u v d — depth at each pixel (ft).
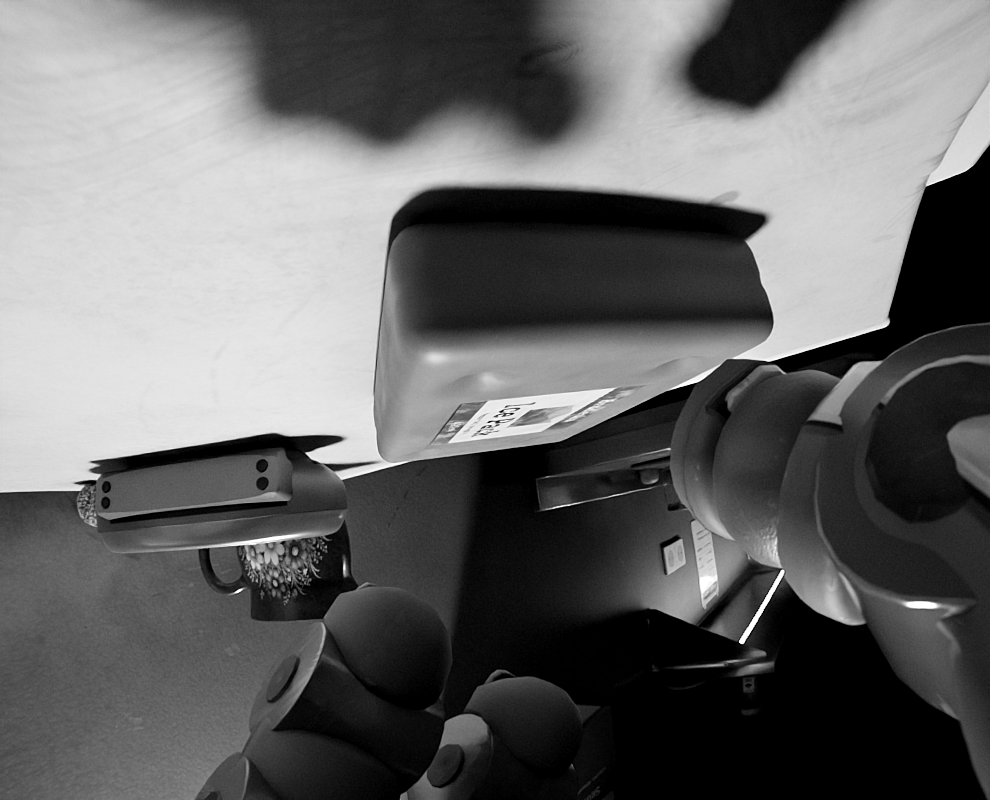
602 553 3.836
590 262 0.329
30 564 1.134
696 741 4.673
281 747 0.166
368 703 0.195
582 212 0.344
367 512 2.303
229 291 0.360
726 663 3.855
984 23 0.175
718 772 5.153
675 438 0.215
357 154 0.246
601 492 3.770
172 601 1.506
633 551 4.252
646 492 4.722
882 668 9.437
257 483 0.865
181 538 0.854
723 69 0.199
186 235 0.272
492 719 0.243
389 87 0.201
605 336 0.326
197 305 0.366
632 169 0.296
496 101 0.223
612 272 0.333
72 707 1.116
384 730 0.193
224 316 0.399
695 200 0.338
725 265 0.360
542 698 0.252
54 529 1.220
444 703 2.333
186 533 0.857
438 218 0.326
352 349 0.544
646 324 0.331
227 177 0.233
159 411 0.616
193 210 0.251
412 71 0.193
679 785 4.184
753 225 0.381
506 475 3.152
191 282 0.330
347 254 0.349
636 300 0.331
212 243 0.291
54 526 1.222
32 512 1.174
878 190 0.311
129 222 0.236
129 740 1.204
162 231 0.259
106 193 0.204
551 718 0.242
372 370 0.629
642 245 0.343
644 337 0.335
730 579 6.453
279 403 0.699
